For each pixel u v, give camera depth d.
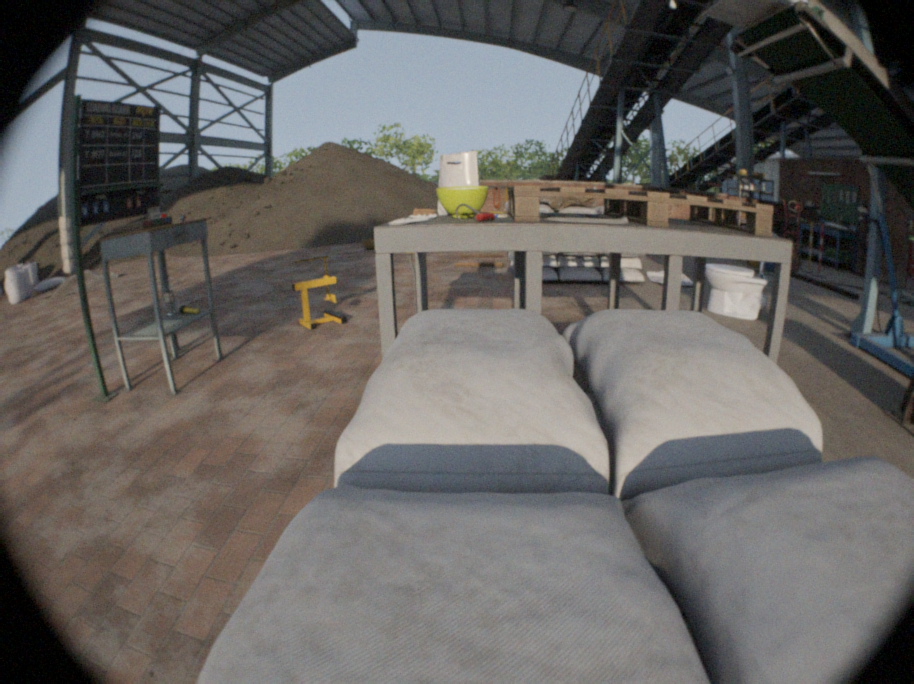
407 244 1.756
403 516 0.488
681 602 0.480
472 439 0.817
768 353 1.838
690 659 0.280
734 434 0.791
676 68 8.052
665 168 10.162
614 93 10.050
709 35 6.587
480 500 0.529
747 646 0.305
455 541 0.443
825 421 1.770
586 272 4.855
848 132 2.112
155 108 2.333
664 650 0.285
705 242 1.696
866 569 0.290
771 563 0.362
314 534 0.441
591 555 0.411
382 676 0.271
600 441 0.801
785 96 9.158
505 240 1.737
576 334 1.415
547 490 0.796
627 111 11.584
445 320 1.199
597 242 1.723
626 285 4.812
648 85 9.179
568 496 0.540
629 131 12.584
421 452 0.814
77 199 1.782
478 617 0.337
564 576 0.382
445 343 1.011
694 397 0.833
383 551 0.424
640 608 0.333
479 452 0.810
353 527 0.461
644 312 1.262
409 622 0.331
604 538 0.444
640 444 0.796
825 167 7.441
